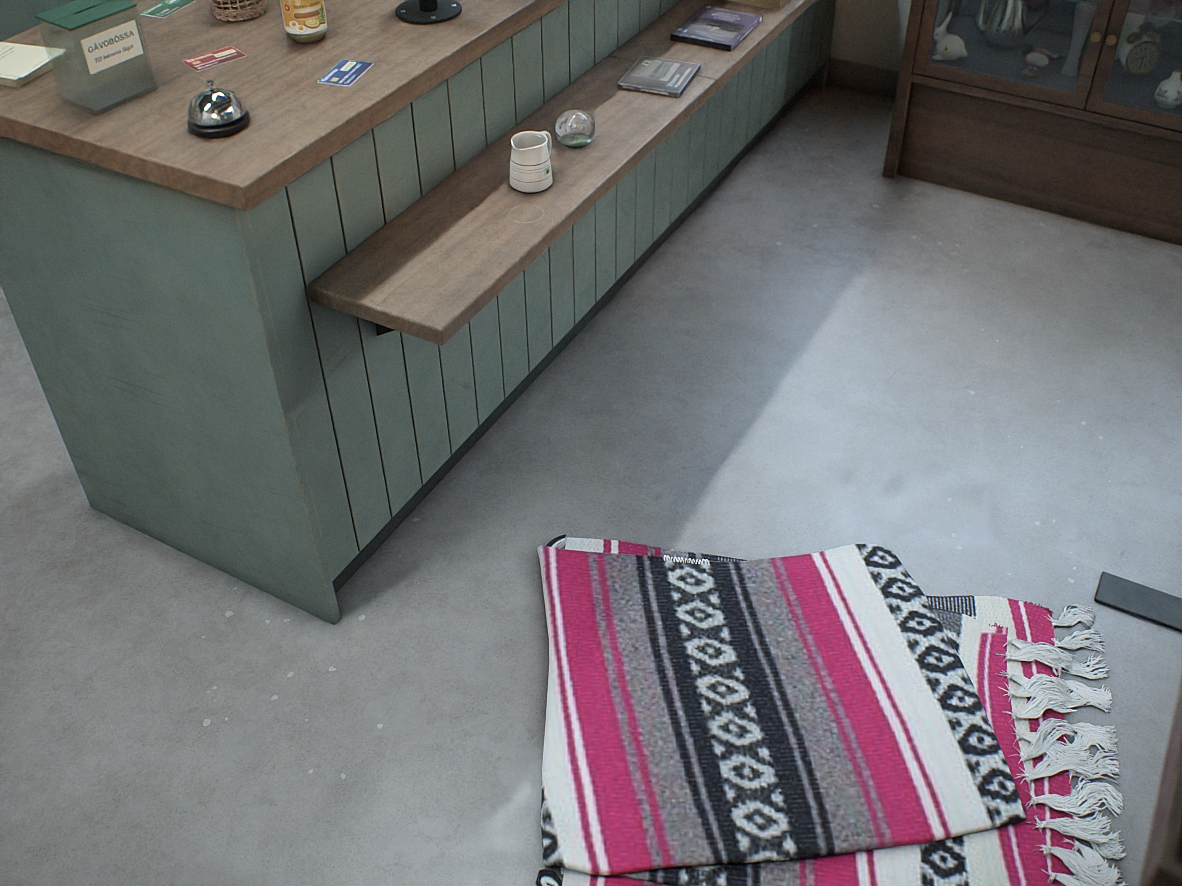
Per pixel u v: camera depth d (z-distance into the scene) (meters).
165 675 2.000
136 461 2.091
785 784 1.807
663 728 1.889
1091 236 3.085
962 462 2.405
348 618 2.097
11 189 1.759
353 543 2.055
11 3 2.882
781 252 3.025
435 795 1.822
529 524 2.277
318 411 1.831
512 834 1.770
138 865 1.728
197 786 1.833
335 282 1.703
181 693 1.971
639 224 2.758
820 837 1.737
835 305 2.840
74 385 2.037
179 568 2.191
